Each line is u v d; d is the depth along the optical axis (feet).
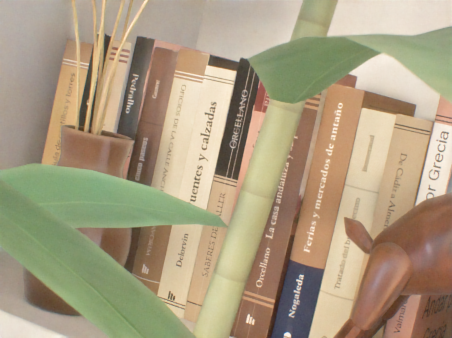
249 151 2.089
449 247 1.597
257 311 2.066
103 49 2.104
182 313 2.165
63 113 2.329
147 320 0.696
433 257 1.608
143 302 0.724
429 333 2.059
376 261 1.641
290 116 1.031
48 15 2.406
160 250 2.196
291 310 2.040
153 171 2.222
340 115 1.999
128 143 1.994
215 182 2.132
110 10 2.624
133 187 1.103
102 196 1.157
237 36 2.991
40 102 2.459
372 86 2.782
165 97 2.207
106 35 2.269
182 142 2.175
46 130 2.507
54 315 1.963
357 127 2.000
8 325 1.899
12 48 2.320
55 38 2.451
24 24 2.336
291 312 2.040
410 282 1.654
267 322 2.055
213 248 2.131
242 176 2.096
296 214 2.042
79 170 1.116
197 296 2.147
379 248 1.650
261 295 2.063
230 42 3.002
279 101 1.031
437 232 1.609
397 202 1.926
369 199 1.971
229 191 2.115
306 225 2.031
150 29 2.812
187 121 2.171
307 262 2.026
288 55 0.810
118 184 1.112
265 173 1.036
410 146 1.916
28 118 2.433
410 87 2.728
